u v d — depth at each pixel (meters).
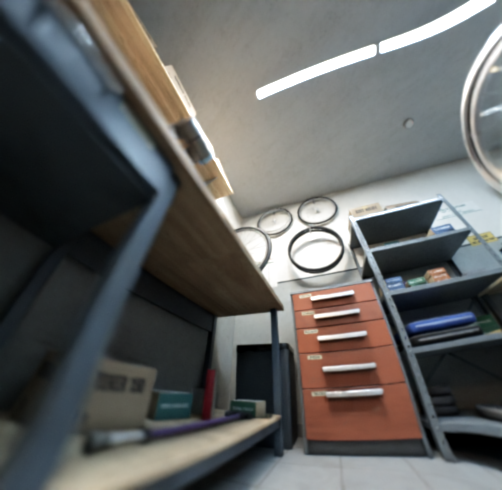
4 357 0.431
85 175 0.370
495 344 0.913
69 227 0.505
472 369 0.970
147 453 0.311
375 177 2.331
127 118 0.368
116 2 0.891
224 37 1.361
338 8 1.168
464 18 1.139
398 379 0.846
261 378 1.184
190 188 0.562
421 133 1.839
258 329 1.793
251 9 1.212
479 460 0.618
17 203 0.431
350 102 1.698
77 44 0.270
